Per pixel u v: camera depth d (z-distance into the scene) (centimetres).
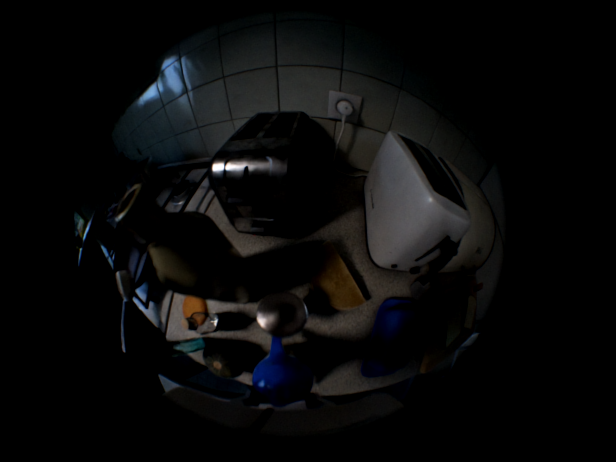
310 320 21.4
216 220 32.6
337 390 12.4
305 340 19.4
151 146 39.9
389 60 10.2
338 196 35.8
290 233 26.4
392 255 20.2
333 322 21.0
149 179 35.7
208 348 13.8
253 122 25.1
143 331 63.5
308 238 29.9
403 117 22.0
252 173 17.0
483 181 15.9
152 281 20.5
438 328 13.6
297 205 21.0
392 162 19.3
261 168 16.7
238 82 22.8
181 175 45.9
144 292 21.5
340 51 12.8
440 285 20.9
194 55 11.1
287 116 26.6
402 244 17.3
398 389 36.1
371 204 28.1
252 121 24.5
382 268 24.7
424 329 16.1
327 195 35.9
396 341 13.2
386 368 10.8
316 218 32.4
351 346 18.0
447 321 12.8
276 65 18.7
